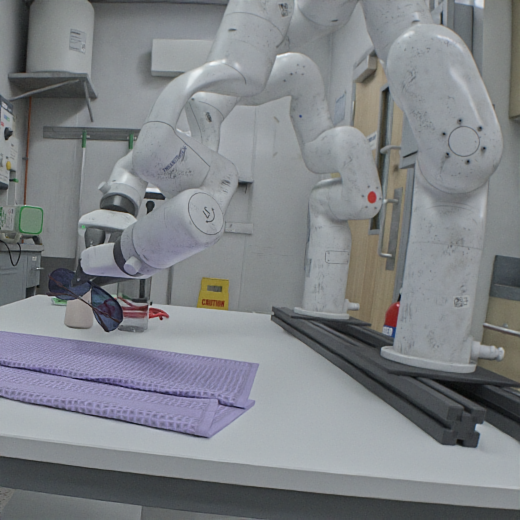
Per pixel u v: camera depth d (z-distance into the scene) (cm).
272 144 353.2
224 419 53.1
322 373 80.0
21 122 371.1
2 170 293.1
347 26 291.4
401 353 67.5
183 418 51.7
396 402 61.0
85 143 371.7
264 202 362.8
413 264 65.0
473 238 59.9
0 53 311.1
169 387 60.7
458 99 51.7
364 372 74.3
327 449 46.7
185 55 337.1
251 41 62.7
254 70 63.5
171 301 389.9
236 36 63.1
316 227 117.9
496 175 152.9
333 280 117.4
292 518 44.2
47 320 117.6
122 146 372.8
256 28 62.4
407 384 58.3
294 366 84.0
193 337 106.7
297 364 85.9
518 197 152.7
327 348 94.0
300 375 77.5
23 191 392.5
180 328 118.3
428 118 54.1
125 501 46.7
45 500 150.1
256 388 67.9
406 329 66.6
